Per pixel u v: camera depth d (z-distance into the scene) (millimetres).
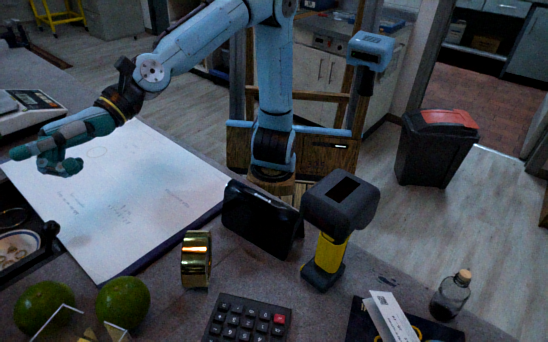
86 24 4794
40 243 642
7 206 742
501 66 4295
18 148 463
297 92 1189
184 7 3580
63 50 4206
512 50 3731
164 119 2923
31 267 560
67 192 698
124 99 554
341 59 2343
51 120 889
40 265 564
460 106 3330
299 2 2636
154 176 749
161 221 644
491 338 490
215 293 535
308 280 547
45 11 4361
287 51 845
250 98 1510
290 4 771
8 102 831
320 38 2393
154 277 554
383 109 2818
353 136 1134
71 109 991
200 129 2811
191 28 620
